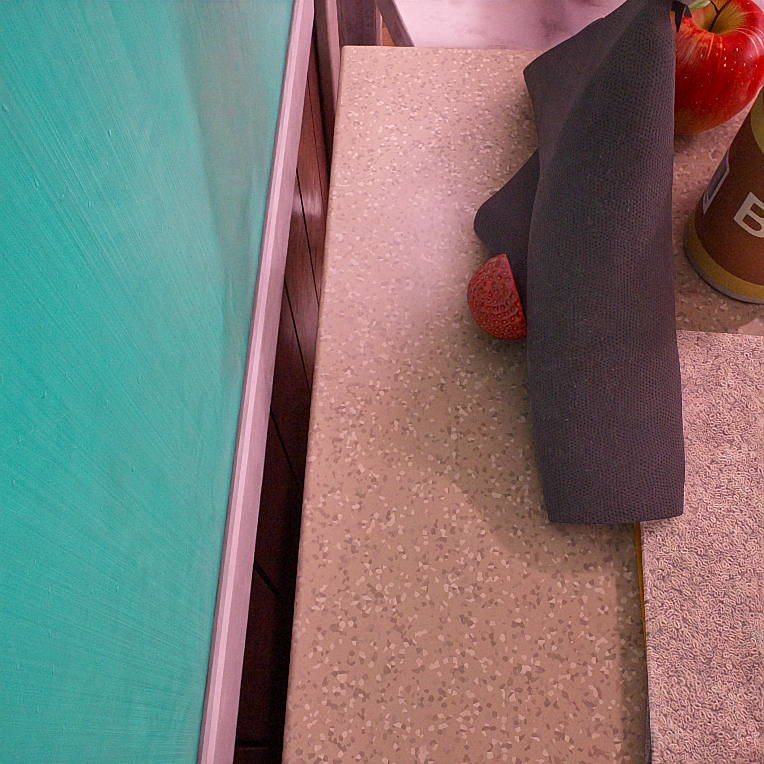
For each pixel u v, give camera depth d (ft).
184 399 0.833
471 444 1.242
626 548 1.168
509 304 1.204
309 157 1.844
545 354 1.167
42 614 0.505
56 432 0.520
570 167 1.104
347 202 1.453
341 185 1.471
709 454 1.204
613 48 1.032
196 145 0.847
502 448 1.239
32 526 0.489
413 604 1.134
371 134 1.526
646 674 1.089
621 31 1.098
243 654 1.102
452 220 1.434
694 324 1.337
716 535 1.148
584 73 1.232
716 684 1.057
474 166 1.490
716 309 1.350
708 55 1.308
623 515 1.117
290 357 1.635
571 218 1.113
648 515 1.116
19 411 0.468
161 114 0.722
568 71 1.308
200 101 0.857
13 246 0.454
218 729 0.951
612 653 1.102
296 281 1.691
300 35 1.484
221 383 1.005
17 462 0.467
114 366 0.624
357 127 1.535
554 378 1.162
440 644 1.109
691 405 1.240
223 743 0.981
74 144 0.533
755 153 1.133
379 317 1.345
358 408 1.270
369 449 1.239
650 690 1.059
